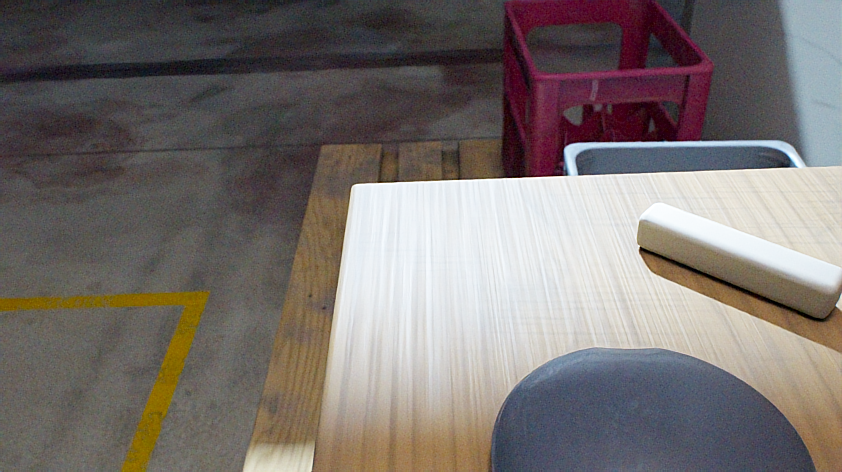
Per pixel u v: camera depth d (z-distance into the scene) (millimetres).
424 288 332
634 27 1606
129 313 1577
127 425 1327
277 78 2559
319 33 2900
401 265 346
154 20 3099
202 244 1773
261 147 2157
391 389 284
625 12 1593
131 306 1596
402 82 2492
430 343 303
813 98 1133
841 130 1058
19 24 3123
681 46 1384
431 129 2208
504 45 1595
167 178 2033
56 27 3074
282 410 1150
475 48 2713
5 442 1306
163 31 2986
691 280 329
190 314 1565
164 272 1689
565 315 314
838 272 302
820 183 390
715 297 320
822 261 308
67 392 1398
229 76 2589
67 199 1963
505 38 1582
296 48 2780
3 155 2177
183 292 1626
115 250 1766
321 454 260
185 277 1671
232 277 1665
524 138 1436
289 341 1276
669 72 1253
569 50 2663
